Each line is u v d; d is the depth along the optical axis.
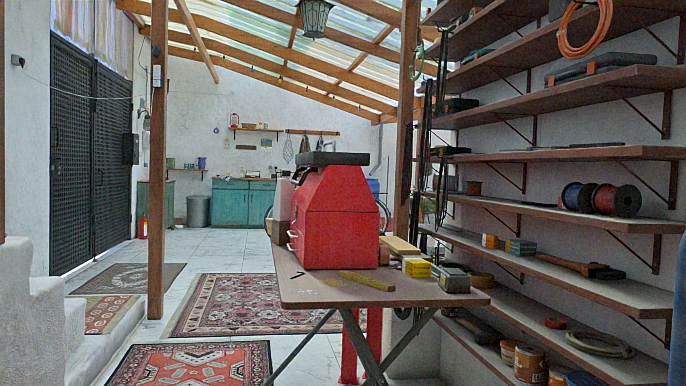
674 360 0.791
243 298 3.712
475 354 1.617
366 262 1.609
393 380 2.368
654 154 0.925
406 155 2.281
